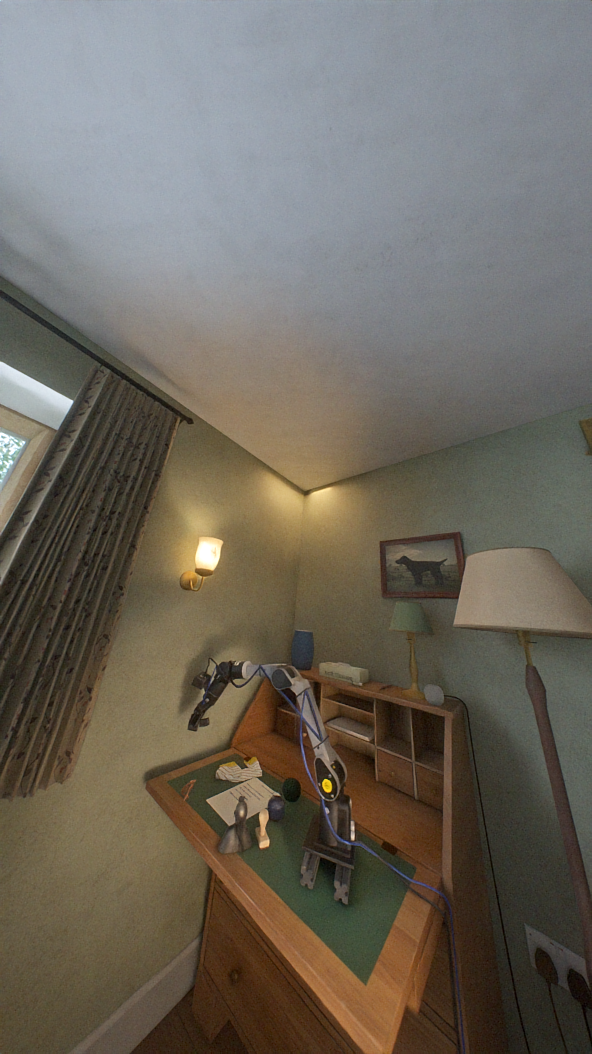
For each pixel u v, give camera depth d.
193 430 1.402
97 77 0.539
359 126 0.564
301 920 0.520
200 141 0.601
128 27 0.490
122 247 0.792
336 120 0.560
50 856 0.758
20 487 1.053
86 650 0.822
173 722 1.076
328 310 0.900
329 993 0.424
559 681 0.933
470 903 0.704
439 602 1.258
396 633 1.334
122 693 0.958
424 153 0.588
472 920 0.692
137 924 0.881
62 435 0.891
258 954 0.834
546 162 0.585
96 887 0.820
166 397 1.309
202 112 0.566
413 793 0.933
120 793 0.905
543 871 0.822
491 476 1.298
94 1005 0.774
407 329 0.933
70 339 0.937
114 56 0.517
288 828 0.742
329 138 0.581
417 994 0.461
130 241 0.777
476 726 1.030
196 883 1.040
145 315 0.971
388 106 0.539
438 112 0.541
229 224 0.724
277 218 0.705
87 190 0.689
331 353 1.041
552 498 1.118
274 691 1.412
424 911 0.556
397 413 1.297
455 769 0.816
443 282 0.800
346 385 1.173
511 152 0.577
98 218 0.737
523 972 0.786
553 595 0.732
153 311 0.955
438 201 0.651
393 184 0.633
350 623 1.510
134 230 0.754
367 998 0.419
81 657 0.791
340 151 0.596
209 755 1.168
